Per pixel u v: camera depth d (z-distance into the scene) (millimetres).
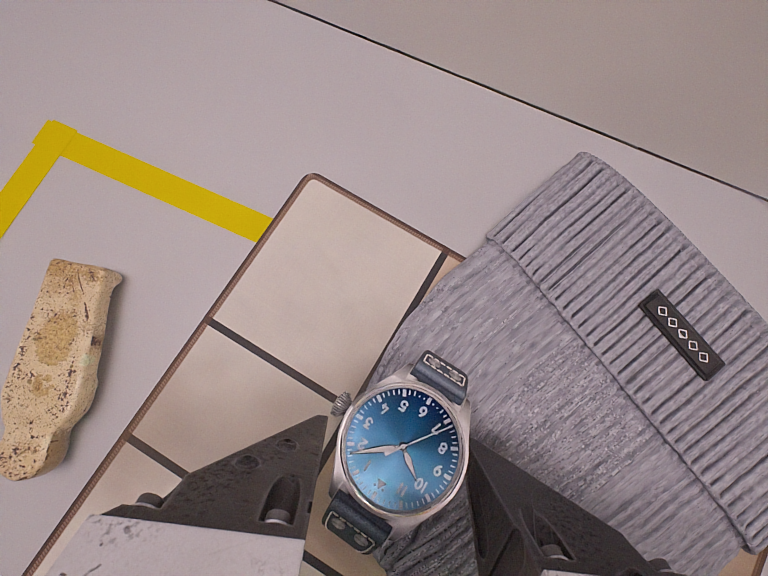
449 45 251
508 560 104
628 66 214
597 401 207
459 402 140
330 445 218
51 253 238
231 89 264
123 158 252
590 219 225
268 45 272
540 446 200
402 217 248
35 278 235
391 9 245
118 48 269
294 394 223
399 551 196
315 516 210
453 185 254
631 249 220
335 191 249
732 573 209
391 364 213
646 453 202
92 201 246
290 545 80
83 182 248
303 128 260
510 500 114
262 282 236
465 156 258
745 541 195
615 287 215
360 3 251
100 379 224
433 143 259
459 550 194
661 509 197
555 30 213
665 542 194
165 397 221
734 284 244
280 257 239
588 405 206
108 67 266
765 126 213
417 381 138
